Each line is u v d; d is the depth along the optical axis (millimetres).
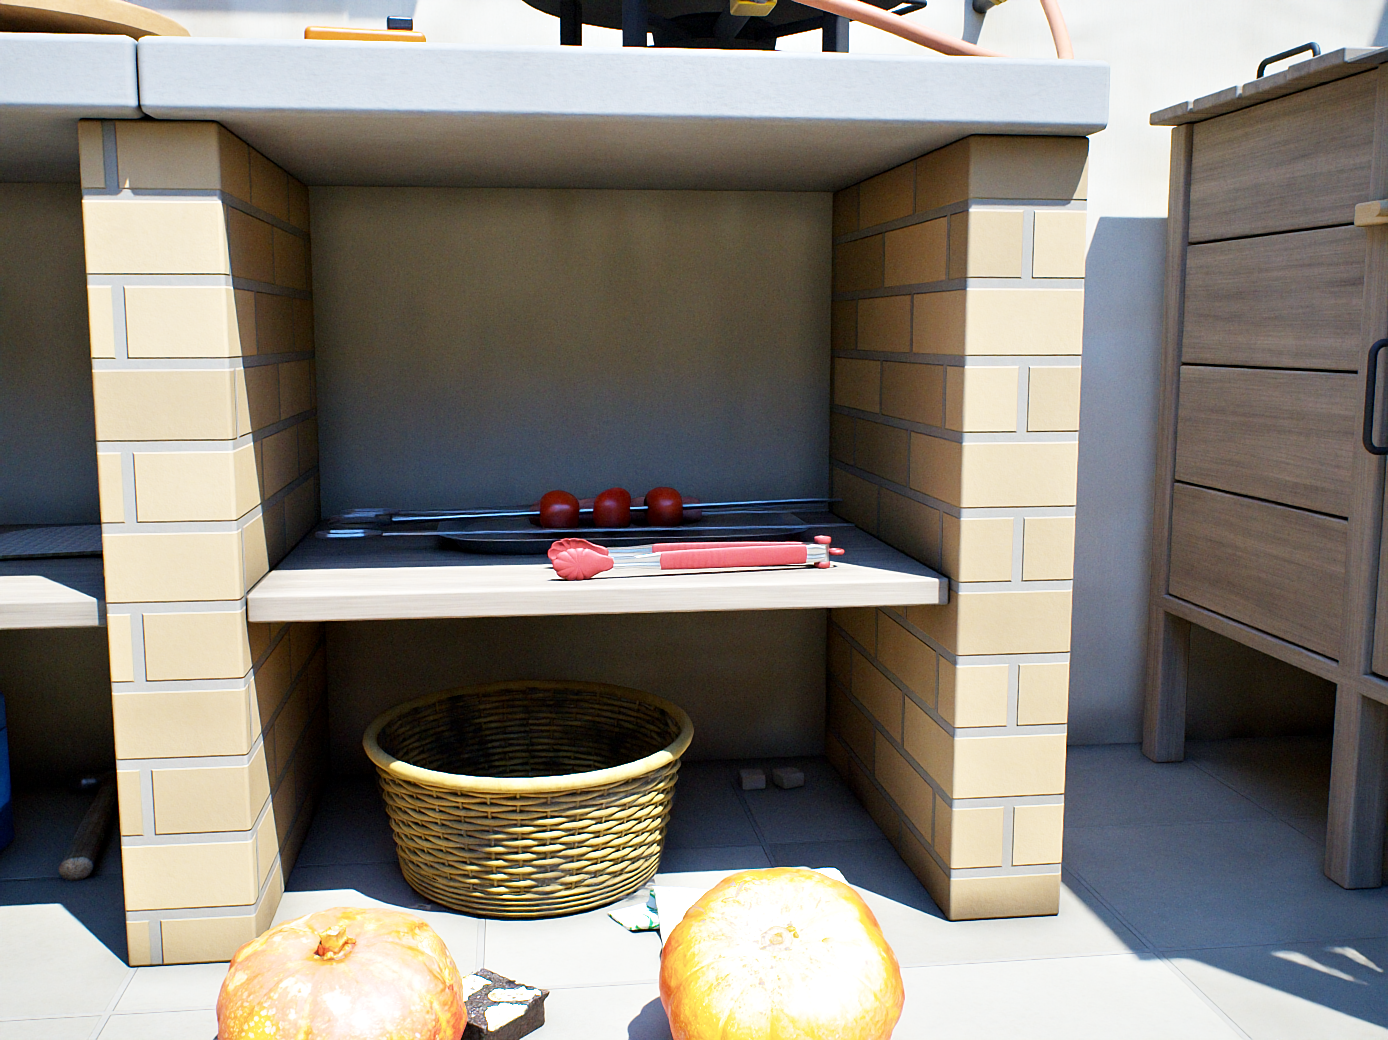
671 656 1751
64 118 1095
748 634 1760
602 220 1664
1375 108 1288
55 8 1133
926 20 1680
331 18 1593
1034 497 1237
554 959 1211
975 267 1201
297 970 976
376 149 1286
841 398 1664
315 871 1409
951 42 1204
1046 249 1207
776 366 1716
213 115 1083
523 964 1201
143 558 1145
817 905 1026
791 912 1026
